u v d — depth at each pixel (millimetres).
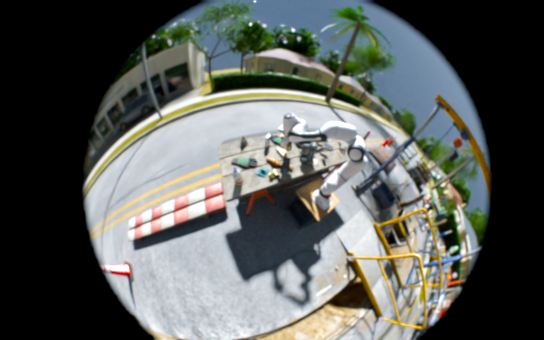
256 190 817
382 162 3056
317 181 1184
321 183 1181
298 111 3825
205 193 1295
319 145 1298
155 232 776
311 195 1073
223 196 1378
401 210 2108
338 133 503
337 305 1334
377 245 1443
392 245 2128
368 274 1132
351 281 1875
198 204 1189
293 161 1050
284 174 944
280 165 958
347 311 1028
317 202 1033
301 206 1411
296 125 616
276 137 1174
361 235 1522
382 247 1429
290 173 963
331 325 825
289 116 594
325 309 1336
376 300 759
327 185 757
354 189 2082
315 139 580
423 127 772
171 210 1011
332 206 1052
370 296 892
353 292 1462
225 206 1307
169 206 1025
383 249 1407
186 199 1168
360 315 752
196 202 1213
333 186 720
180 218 1011
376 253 1354
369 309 775
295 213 1448
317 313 1299
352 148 474
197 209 1152
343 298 1455
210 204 1238
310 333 755
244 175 860
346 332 514
